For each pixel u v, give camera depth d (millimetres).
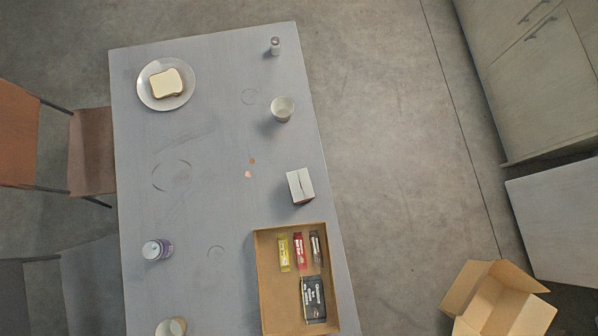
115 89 1228
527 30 1553
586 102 1326
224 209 1130
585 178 1351
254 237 1042
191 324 1045
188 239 1106
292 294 1065
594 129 1313
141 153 1172
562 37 1380
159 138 1186
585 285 1439
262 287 1069
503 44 1723
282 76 1247
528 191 1684
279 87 1236
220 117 1206
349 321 1052
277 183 1152
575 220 1434
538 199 1626
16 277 1141
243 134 1192
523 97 1653
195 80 1239
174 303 1059
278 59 1263
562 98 1433
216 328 1043
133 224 1115
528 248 1755
